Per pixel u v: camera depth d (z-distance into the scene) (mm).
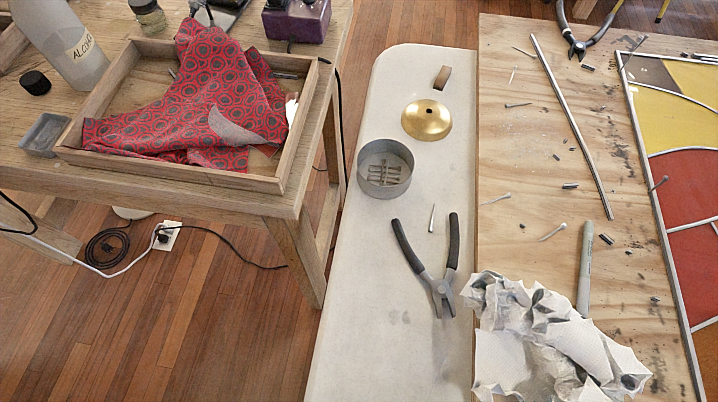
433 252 506
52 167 549
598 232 500
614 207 518
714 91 622
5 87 629
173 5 736
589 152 564
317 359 442
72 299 1207
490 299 397
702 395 399
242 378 1097
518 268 476
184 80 602
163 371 1105
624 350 369
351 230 522
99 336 1152
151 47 636
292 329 1165
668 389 408
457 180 562
